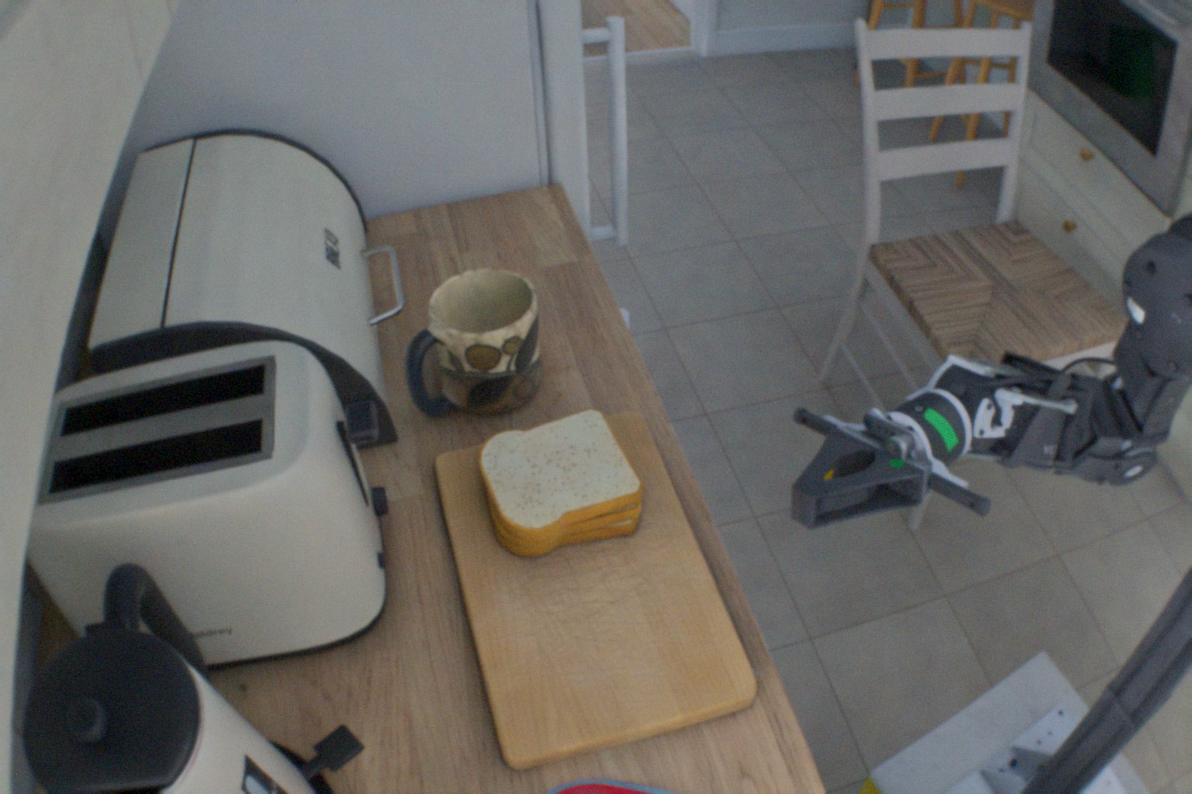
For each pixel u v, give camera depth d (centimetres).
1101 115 180.0
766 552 188.4
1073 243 208.7
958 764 106.1
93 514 57.3
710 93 323.9
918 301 169.8
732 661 68.3
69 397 65.3
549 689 67.4
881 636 173.4
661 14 378.7
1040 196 216.6
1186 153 156.1
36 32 17.6
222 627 66.3
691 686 67.1
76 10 20.7
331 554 64.8
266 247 83.3
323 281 85.8
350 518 65.7
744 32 342.0
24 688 67.1
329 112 103.7
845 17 346.8
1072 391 70.1
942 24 328.1
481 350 82.3
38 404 16.9
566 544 76.0
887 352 227.6
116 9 24.8
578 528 74.9
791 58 346.1
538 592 73.2
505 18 101.1
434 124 108.7
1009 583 179.4
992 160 182.3
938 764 106.5
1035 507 192.3
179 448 62.8
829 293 243.7
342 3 94.5
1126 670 74.3
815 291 244.4
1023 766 102.9
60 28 19.4
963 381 68.3
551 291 101.3
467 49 102.8
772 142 298.7
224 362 66.9
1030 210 224.0
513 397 87.3
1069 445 72.3
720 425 212.6
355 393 81.5
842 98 322.0
